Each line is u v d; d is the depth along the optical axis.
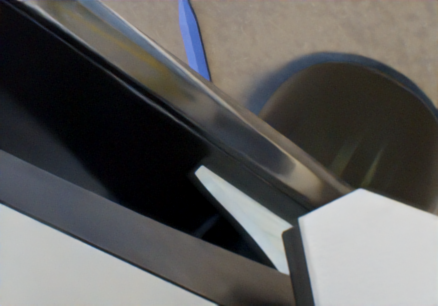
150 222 0.077
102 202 0.073
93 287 0.061
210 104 0.118
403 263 0.070
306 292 0.077
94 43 0.109
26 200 0.064
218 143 0.117
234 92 0.485
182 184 0.118
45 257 0.059
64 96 0.110
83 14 0.110
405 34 0.407
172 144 0.115
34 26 0.105
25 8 0.105
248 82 0.476
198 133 0.116
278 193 0.122
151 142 0.115
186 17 0.465
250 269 0.085
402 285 0.068
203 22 0.470
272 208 0.123
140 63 0.113
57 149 0.113
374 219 0.078
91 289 0.060
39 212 0.064
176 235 0.079
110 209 0.073
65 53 0.107
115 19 0.116
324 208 0.085
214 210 0.121
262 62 0.463
